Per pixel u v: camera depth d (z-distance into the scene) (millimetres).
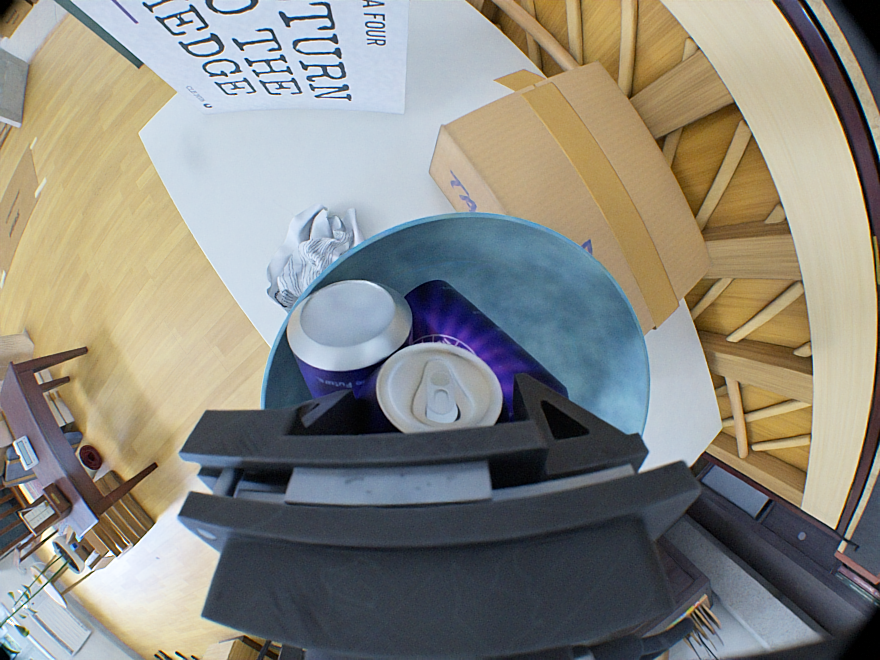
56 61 654
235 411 72
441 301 183
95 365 1032
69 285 960
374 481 55
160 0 109
